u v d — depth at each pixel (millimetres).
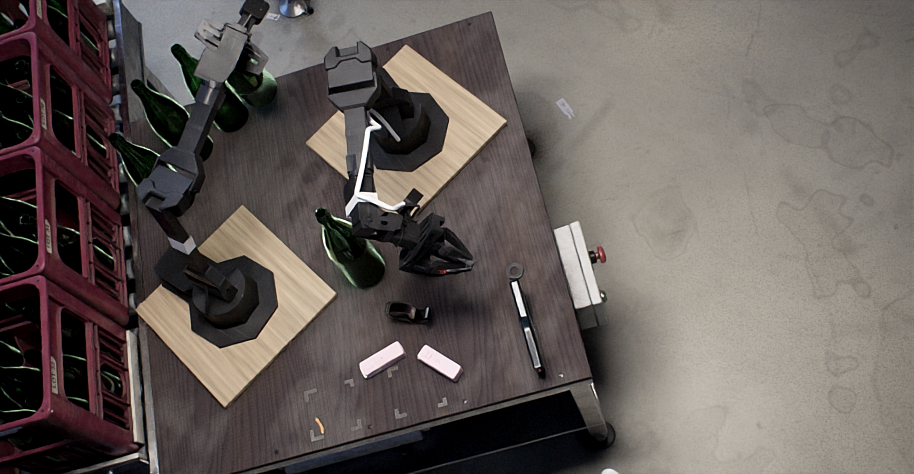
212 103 2026
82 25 2670
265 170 2528
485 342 2239
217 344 2344
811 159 2936
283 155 2534
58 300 2136
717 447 2684
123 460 2264
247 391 2311
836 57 3042
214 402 2317
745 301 2817
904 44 3013
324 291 2350
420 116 2380
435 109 2466
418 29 3392
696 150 3020
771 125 3001
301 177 2499
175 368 2370
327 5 3509
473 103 2461
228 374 2320
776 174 2940
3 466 2185
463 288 2299
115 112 2696
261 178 2522
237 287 2306
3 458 2159
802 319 2766
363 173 1958
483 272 2304
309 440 2236
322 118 2552
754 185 2941
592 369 2832
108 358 2281
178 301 2419
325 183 2478
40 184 2201
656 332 2835
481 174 2400
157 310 2421
